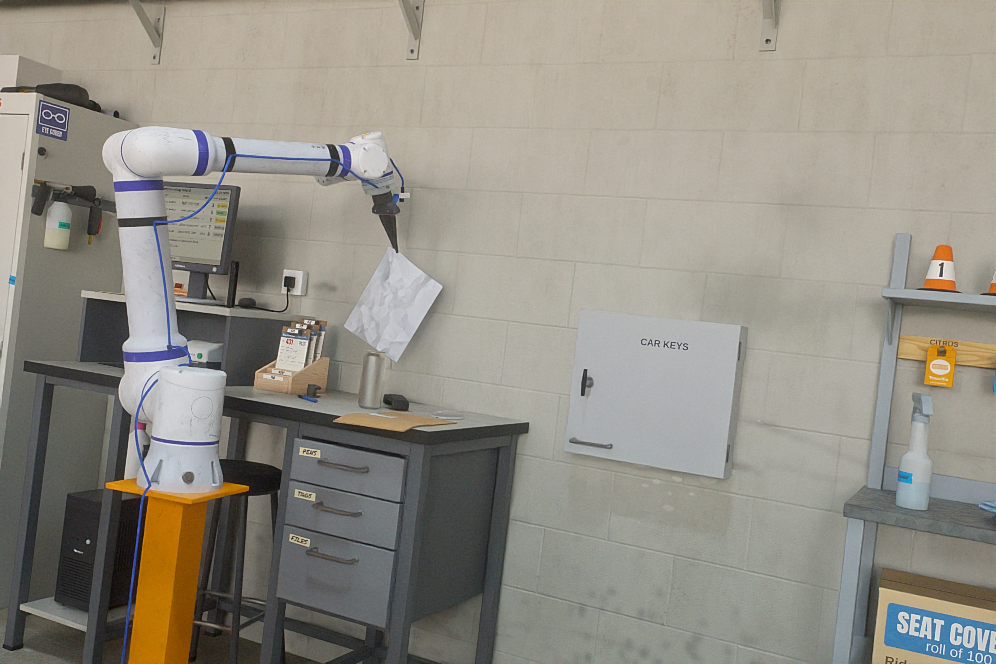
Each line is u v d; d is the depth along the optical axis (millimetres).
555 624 2913
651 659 2777
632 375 2746
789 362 2647
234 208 3152
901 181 2545
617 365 2767
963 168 2482
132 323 2442
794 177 2666
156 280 2428
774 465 2651
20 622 3110
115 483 2300
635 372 2742
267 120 3502
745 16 2749
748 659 2657
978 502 2400
